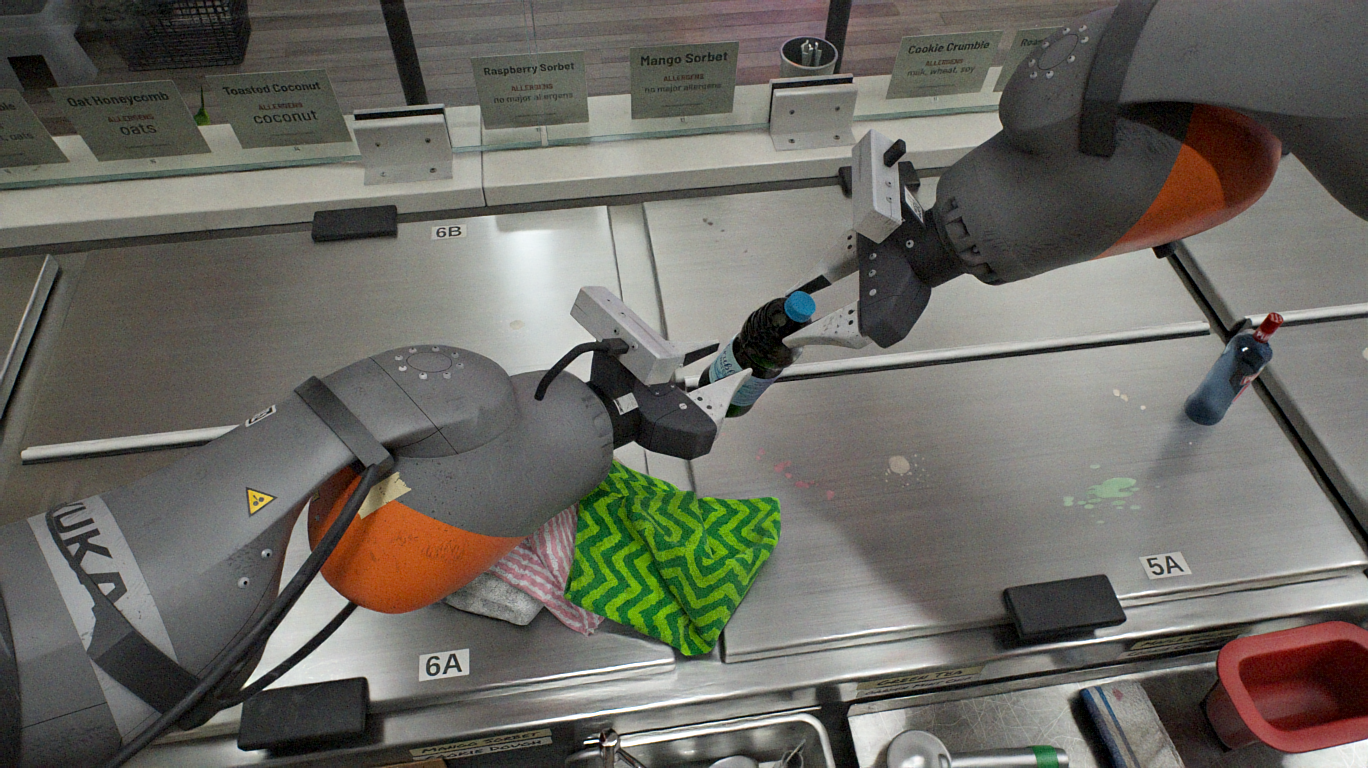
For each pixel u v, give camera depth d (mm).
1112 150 547
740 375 761
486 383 564
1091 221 589
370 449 507
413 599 571
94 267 1116
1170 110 544
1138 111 544
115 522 464
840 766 1091
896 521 917
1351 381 1039
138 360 1028
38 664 418
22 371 1050
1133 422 998
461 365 563
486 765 885
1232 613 891
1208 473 959
